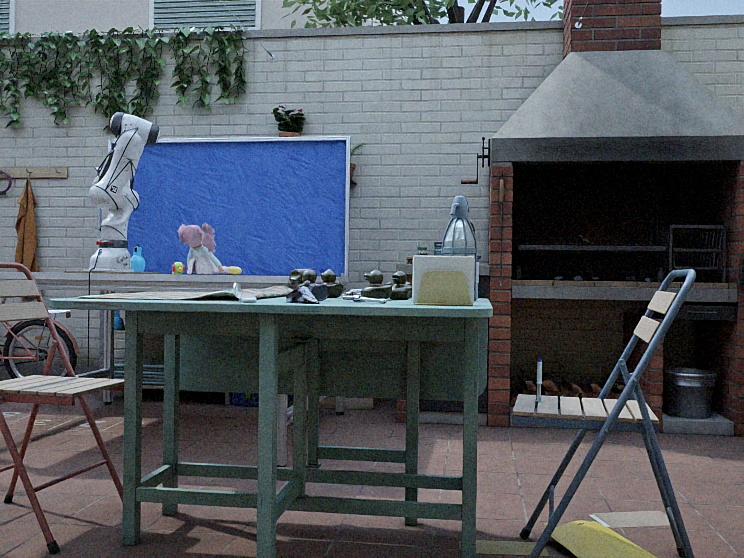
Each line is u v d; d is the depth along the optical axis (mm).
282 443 3036
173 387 2452
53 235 5151
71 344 4819
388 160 4831
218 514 2471
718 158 3842
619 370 2213
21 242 5113
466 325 2043
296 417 2072
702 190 4474
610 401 2144
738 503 2680
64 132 5139
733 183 3920
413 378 2387
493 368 3999
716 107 3933
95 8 8566
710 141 3847
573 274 4587
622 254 4545
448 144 4778
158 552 2127
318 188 4337
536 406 2227
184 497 2156
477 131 4753
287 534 2291
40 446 3397
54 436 3606
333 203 4330
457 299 1783
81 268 5123
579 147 3937
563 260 4598
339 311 1695
